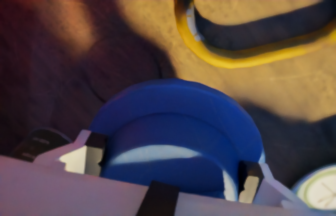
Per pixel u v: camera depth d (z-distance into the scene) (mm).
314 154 261
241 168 158
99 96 271
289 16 208
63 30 245
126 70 253
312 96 234
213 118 156
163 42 235
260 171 152
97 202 97
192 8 208
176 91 154
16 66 271
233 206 109
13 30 253
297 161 268
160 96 155
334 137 249
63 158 130
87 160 145
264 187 145
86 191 101
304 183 264
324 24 205
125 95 159
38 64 266
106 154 161
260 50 212
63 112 288
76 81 267
